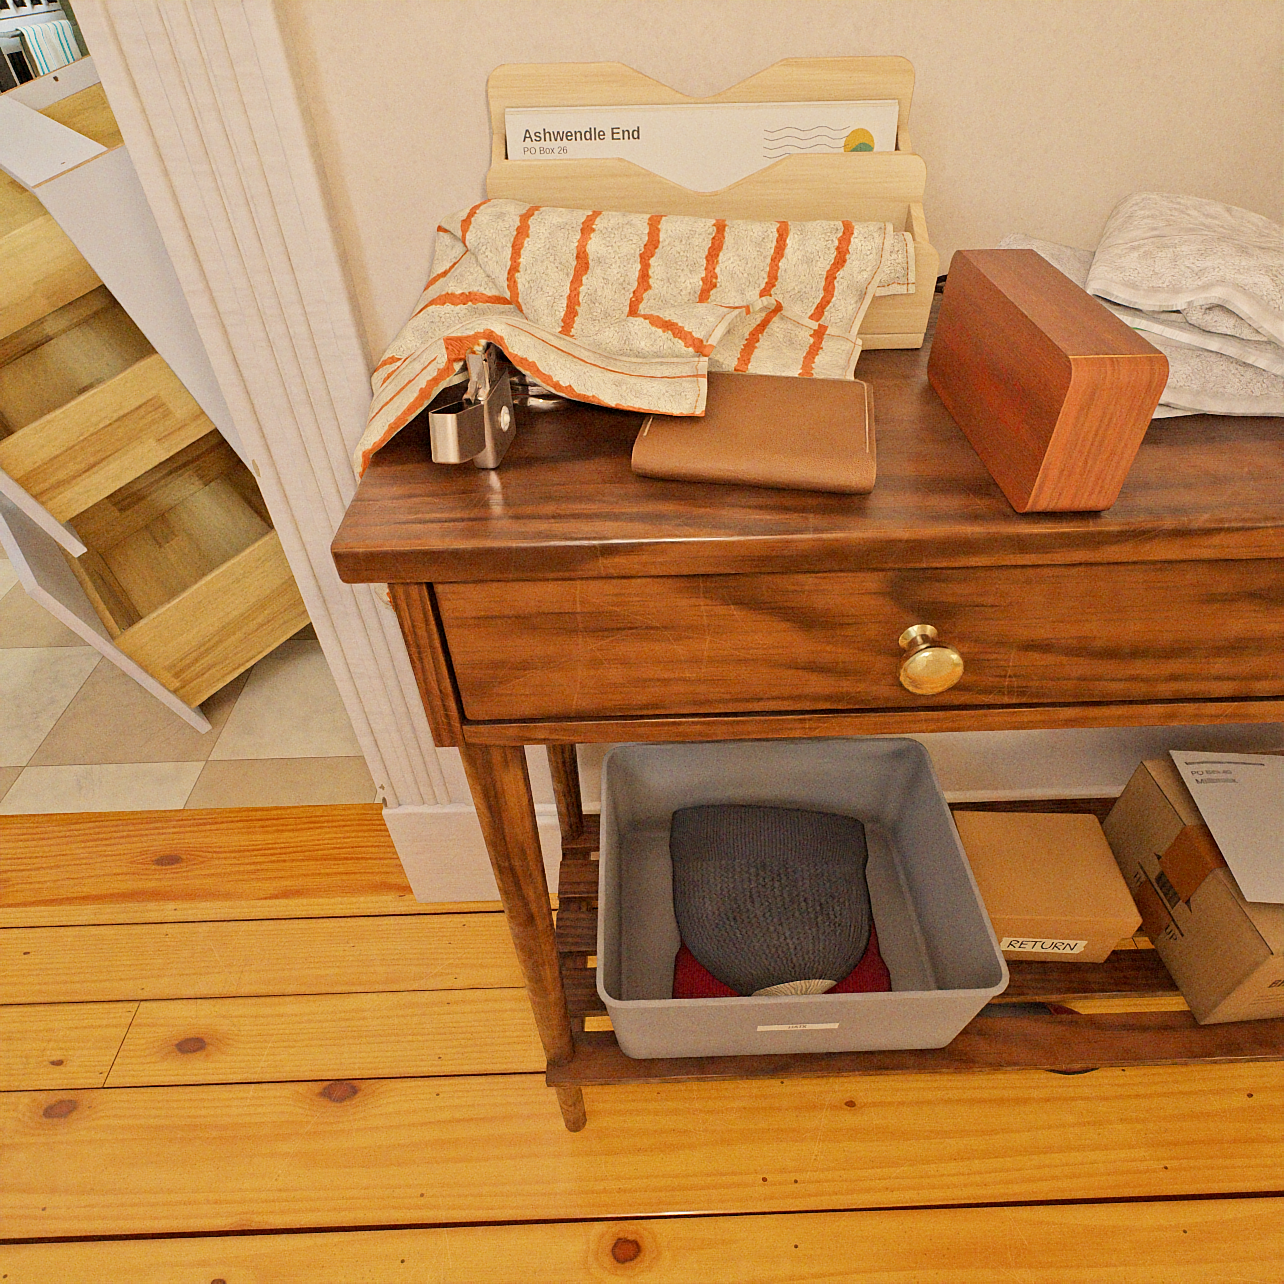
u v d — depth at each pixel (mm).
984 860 845
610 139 496
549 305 427
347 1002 1038
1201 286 405
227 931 1114
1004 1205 865
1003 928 810
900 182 476
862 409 394
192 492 1730
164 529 1676
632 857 958
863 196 480
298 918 1127
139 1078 973
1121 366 308
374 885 1161
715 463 365
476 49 514
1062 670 427
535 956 635
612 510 362
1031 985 841
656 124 493
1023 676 429
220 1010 1033
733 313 419
